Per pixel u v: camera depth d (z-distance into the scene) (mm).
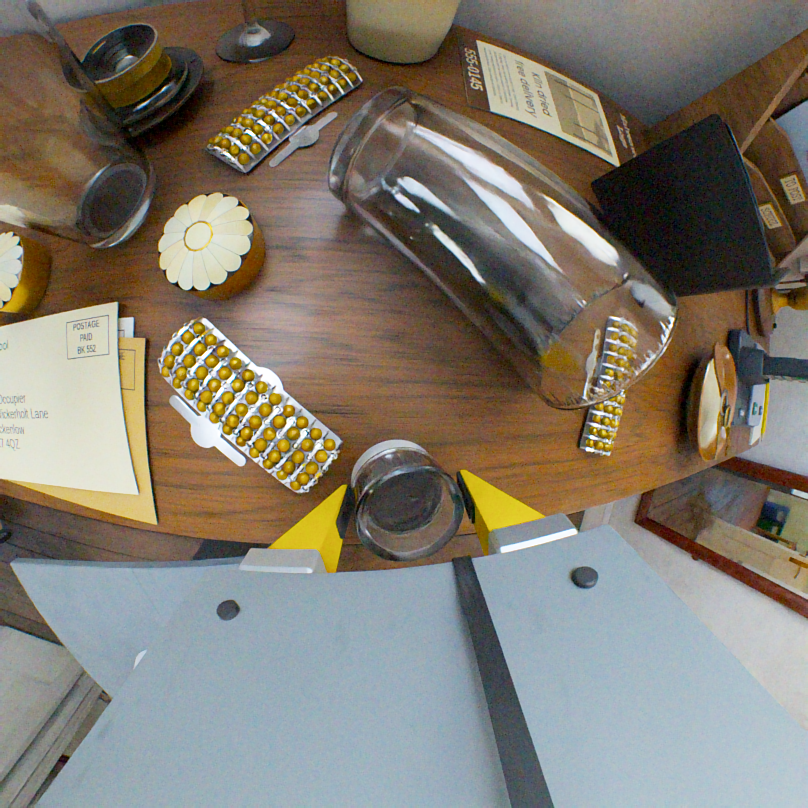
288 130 118
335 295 140
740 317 253
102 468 114
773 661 265
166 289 120
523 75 145
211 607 53
